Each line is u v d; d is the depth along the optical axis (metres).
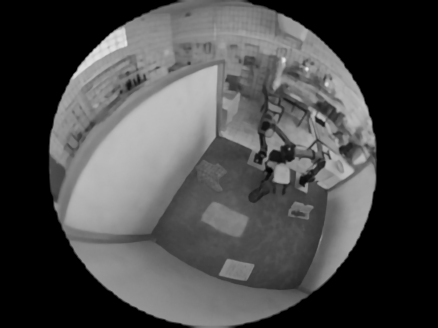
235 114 2.636
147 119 0.324
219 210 0.736
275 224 0.665
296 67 1.643
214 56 2.436
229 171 0.884
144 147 0.366
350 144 1.698
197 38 2.014
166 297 0.156
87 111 1.316
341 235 0.298
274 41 1.315
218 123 0.920
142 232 0.528
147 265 0.303
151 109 0.319
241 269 0.511
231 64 2.555
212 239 0.635
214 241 0.628
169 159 0.554
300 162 1.983
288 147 0.538
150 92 0.253
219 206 0.750
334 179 1.043
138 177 0.393
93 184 0.198
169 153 0.534
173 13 0.997
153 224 0.626
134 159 0.343
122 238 0.327
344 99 1.172
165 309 0.089
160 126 0.399
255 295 0.294
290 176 0.855
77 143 1.180
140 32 1.054
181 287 0.261
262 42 1.534
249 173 0.875
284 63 1.533
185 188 0.813
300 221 0.650
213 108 0.745
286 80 2.150
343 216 0.383
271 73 1.907
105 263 0.128
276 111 2.175
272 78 1.997
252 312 0.126
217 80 0.600
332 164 1.073
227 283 0.430
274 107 2.282
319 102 1.944
